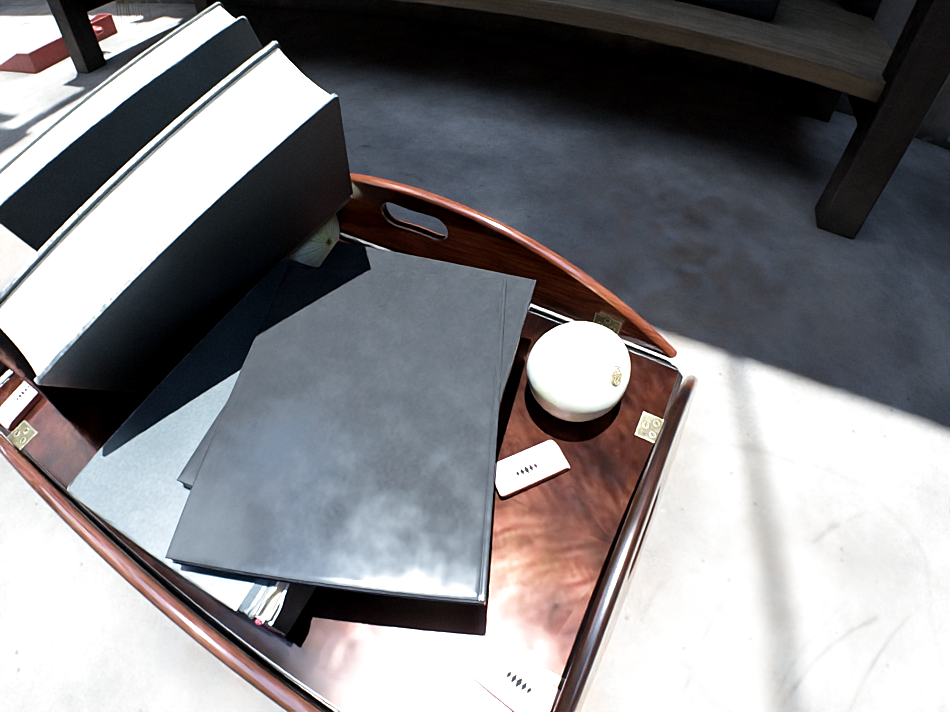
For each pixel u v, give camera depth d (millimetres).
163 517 278
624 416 397
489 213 580
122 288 259
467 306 365
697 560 336
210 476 277
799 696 276
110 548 238
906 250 570
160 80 336
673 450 336
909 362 452
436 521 265
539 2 552
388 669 282
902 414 413
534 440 383
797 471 379
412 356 335
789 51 485
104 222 267
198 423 320
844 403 420
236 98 286
